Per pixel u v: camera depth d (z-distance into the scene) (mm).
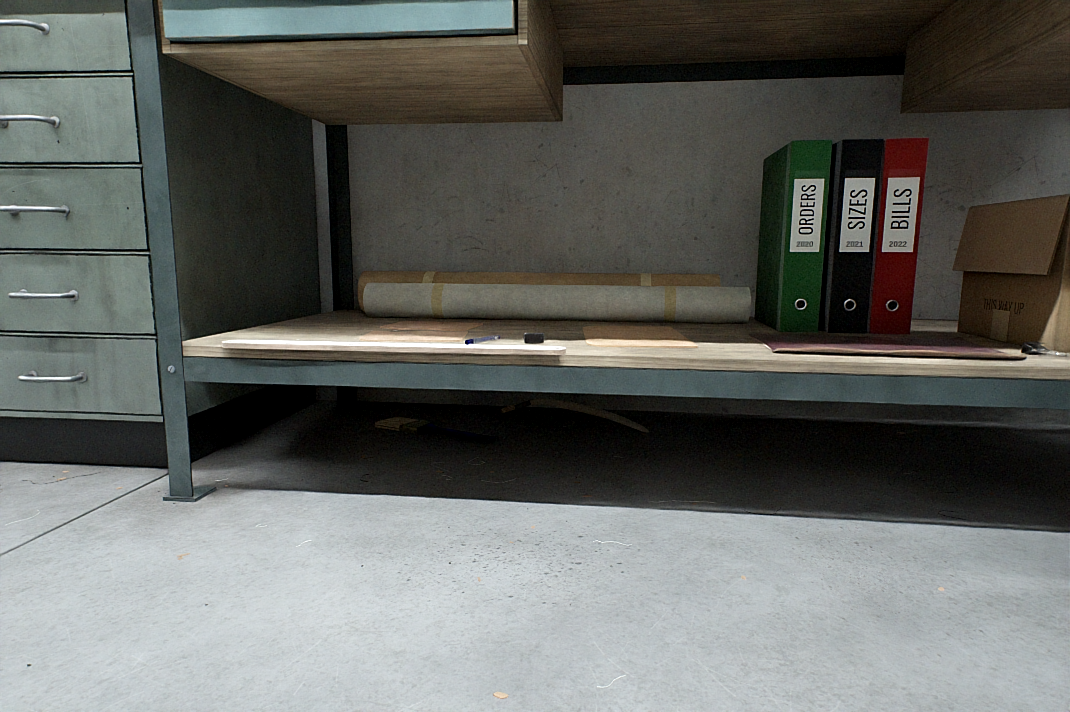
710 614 773
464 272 1633
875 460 1352
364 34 962
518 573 867
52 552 927
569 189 1698
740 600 804
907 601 808
